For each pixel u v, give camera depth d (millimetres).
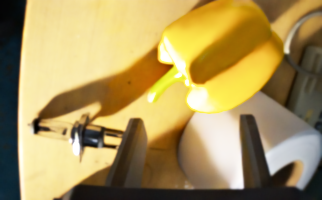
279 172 295
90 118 239
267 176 103
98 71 228
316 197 552
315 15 292
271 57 181
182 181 349
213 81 178
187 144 289
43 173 256
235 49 167
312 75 303
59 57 208
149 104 266
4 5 659
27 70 202
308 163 257
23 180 250
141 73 246
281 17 280
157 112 275
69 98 229
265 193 85
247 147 121
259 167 108
